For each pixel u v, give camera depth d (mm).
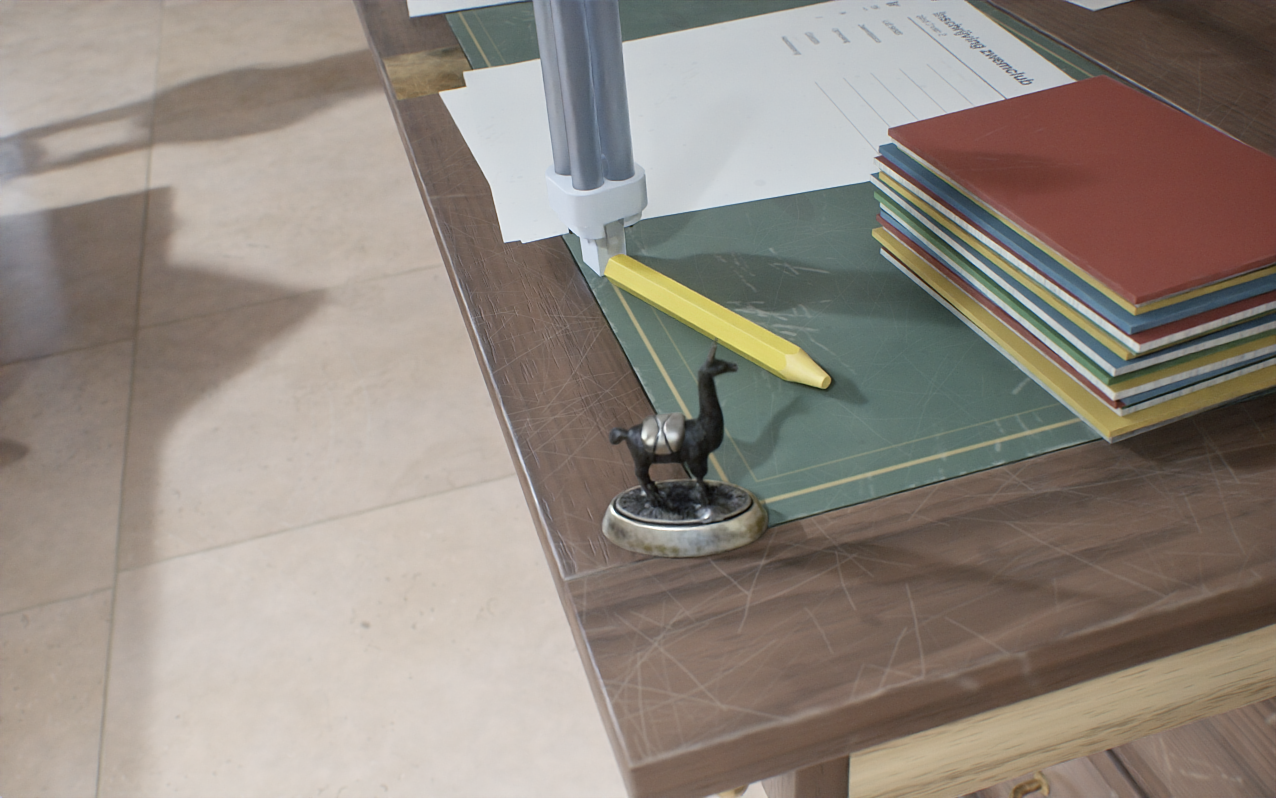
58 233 2269
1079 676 330
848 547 353
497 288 489
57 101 2833
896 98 606
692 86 641
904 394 410
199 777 1232
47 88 2910
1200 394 382
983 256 417
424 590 1425
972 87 610
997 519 357
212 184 2391
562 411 418
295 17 3199
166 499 1601
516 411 420
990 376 414
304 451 1662
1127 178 406
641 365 436
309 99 2717
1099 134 435
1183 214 384
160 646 1385
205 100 2763
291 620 1402
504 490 1561
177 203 2333
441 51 716
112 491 1624
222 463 1655
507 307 476
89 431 1741
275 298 2008
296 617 1406
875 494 370
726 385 422
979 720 369
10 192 2437
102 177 2461
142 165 2494
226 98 2763
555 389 429
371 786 1207
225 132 2601
